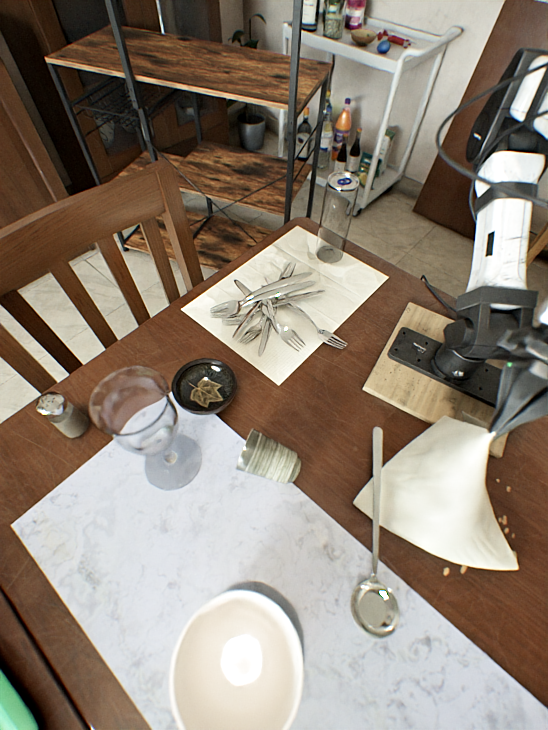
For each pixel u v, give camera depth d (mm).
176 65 1178
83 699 360
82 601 403
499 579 428
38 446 499
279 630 370
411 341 593
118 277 679
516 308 450
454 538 402
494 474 497
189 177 1442
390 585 420
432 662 383
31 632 388
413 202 2156
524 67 391
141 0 1413
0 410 1341
